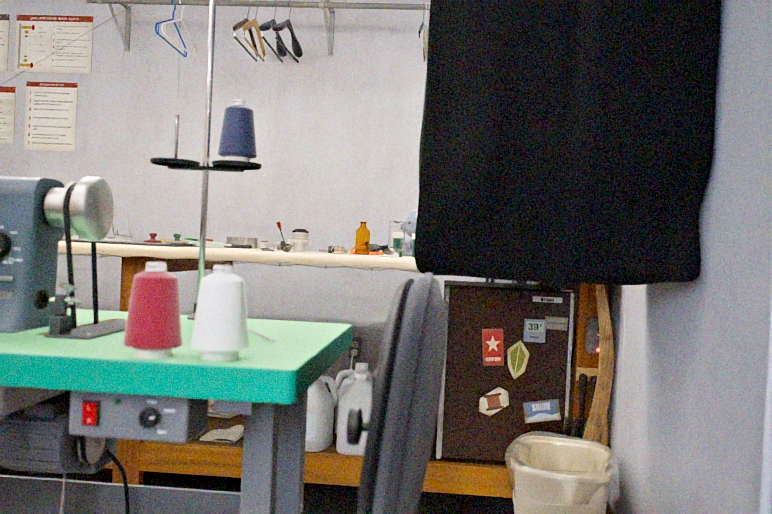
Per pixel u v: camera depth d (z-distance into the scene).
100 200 1.079
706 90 1.357
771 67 1.166
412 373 0.676
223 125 1.271
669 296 1.632
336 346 1.123
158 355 0.853
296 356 0.916
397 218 3.566
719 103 1.384
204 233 1.291
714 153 1.398
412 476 0.691
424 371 0.687
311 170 3.598
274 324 1.268
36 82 3.704
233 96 3.627
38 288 1.076
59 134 3.696
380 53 3.566
